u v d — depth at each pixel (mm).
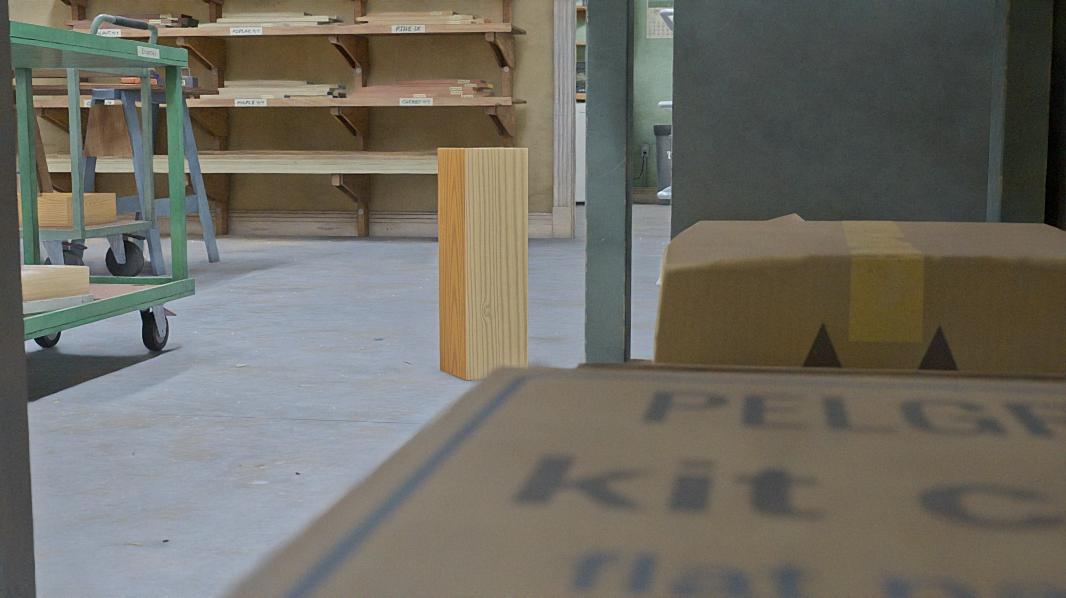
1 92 812
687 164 1992
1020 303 868
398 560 229
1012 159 1736
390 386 2756
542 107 6994
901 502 266
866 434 328
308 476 2012
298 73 7187
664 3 11026
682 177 1995
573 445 316
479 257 2802
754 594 212
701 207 1996
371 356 3143
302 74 7184
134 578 1541
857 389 388
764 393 381
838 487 277
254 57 7216
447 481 282
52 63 3052
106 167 6816
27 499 851
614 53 1803
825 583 217
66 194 4856
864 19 1925
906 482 281
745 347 910
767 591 213
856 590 214
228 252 6124
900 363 888
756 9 1948
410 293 4459
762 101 1963
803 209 1972
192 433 2310
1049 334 866
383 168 6580
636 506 263
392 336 3468
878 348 890
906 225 1184
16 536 839
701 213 1997
